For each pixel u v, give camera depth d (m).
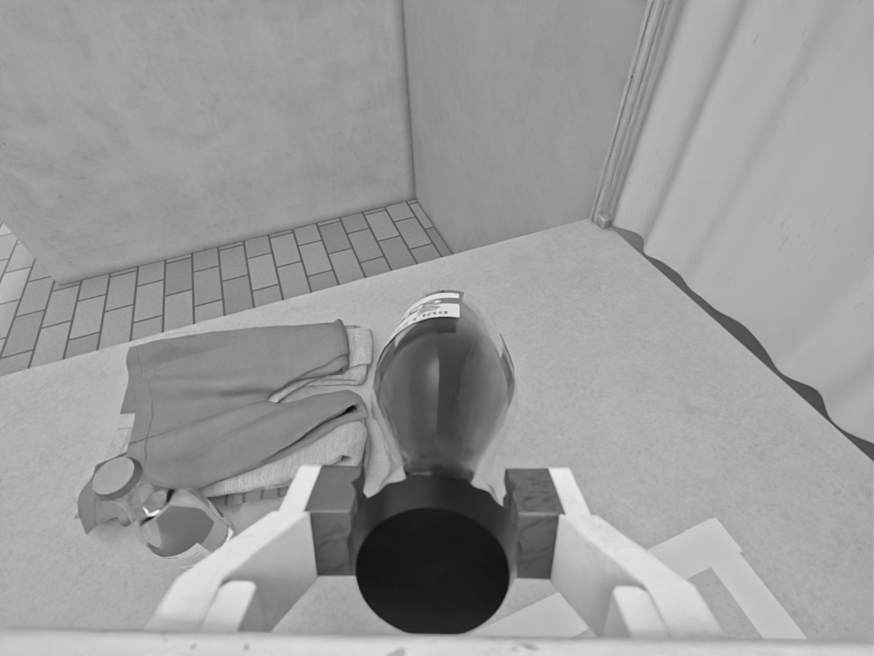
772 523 0.442
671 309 0.642
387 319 0.649
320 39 1.674
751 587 0.405
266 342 0.570
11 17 1.343
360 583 0.078
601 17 0.792
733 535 0.436
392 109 1.955
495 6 1.098
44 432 0.543
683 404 0.536
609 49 0.797
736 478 0.473
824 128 0.447
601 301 0.658
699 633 0.063
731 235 0.580
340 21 1.657
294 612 0.406
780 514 0.447
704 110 0.557
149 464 0.478
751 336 0.698
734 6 0.505
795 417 0.519
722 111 0.542
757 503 0.455
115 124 1.627
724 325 0.740
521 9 1.003
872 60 0.397
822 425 0.511
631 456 0.494
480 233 1.623
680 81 0.591
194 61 1.582
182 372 0.565
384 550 0.076
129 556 0.443
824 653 0.054
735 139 0.544
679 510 0.454
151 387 0.550
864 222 0.444
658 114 0.631
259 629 0.071
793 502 0.454
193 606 0.067
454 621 0.079
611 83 0.817
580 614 0.086
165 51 1.533
